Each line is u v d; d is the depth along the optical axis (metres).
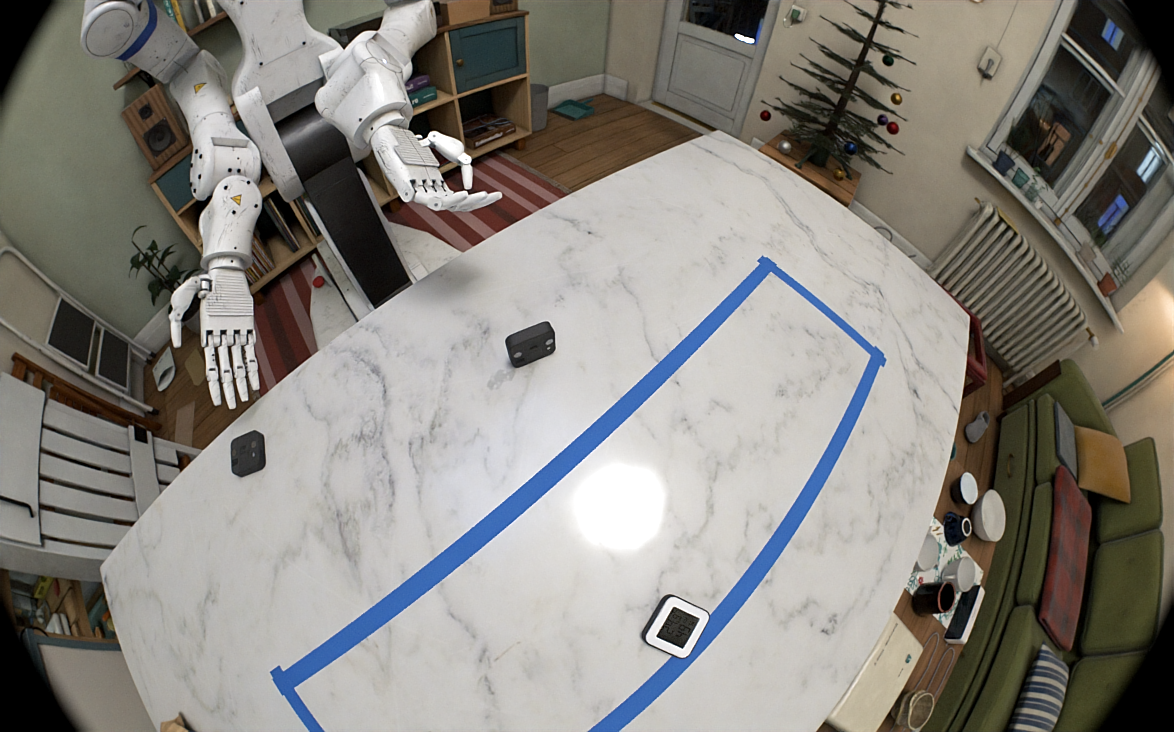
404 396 0.401
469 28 1.204
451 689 0.242
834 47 1.264
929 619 0.480
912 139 1.270
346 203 0.585
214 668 0.182
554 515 0.346
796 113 1.398
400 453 0.366
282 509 0.312
